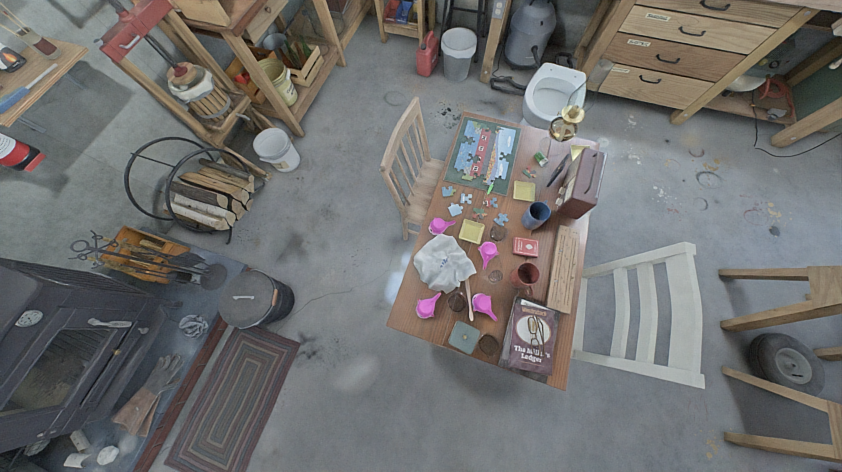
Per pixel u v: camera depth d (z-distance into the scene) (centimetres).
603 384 149.4
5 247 123.1
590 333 158.7
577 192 93.9
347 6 240.7
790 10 135.2
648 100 198.9
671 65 174.0
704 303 162.4
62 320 103.4
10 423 97.7
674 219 181.7
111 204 155.6
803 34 185.3
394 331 162.6
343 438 144.5
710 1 141.8
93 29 129.3
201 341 148.4
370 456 141.4
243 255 182.7
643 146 202.7
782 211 181.2
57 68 107.4
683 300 77.1
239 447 144.0
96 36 130.9
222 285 158.6
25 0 109.3
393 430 145.1
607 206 186.6
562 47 242.0
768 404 143.5
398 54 245.5
